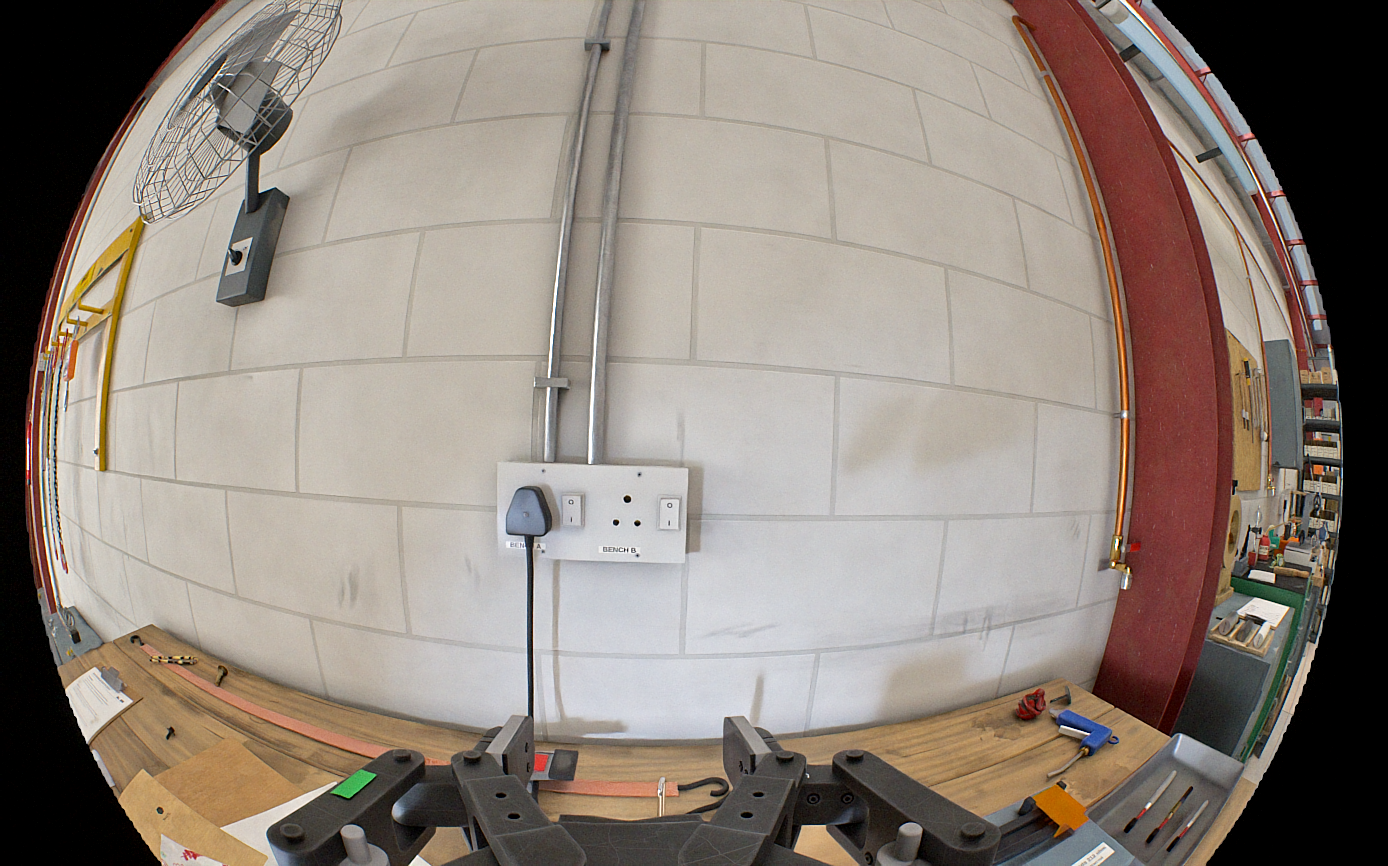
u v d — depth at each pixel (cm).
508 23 51.7
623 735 58.8
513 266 54.8
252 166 39.9
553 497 52.2
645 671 58.6
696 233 56.7
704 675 59.3
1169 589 52.8
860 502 60.2
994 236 60.8
